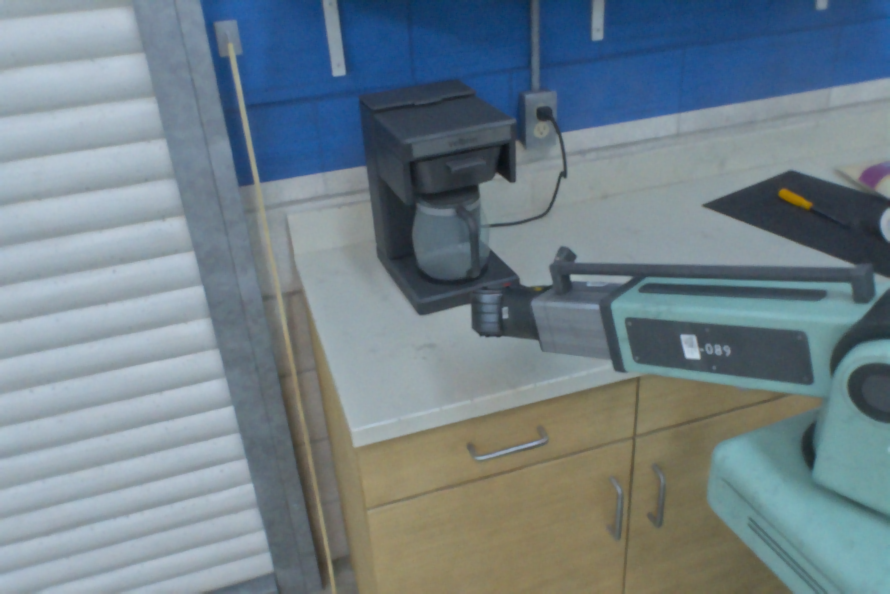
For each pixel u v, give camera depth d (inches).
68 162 54.29
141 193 56.77
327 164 62.24
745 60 69.52
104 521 69.38
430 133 48.97
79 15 50.65
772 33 69.08
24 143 52.79
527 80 64.11
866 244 59.63
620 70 66.25
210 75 53.34
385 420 45.04
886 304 25.88
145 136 55.07
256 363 64.79
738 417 56.04
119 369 63.11
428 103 53.97
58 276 58.16
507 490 52.32
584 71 65.28
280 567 76.04
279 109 59.12
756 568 65.64
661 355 32.52
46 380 61.15
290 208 63.00
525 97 62.89
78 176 54.79
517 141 66.38
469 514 52.28
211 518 72.28
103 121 53.68
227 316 62.02
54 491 65.85
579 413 51.05
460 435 48.80
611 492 55.61
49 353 60.53
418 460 48.70
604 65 65.58
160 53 51.77
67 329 59.68
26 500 65.41
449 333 52.60
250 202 61.76
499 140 50.61
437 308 54.74
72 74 51.82
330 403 60.60
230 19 55.20
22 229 55.31
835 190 68.56
